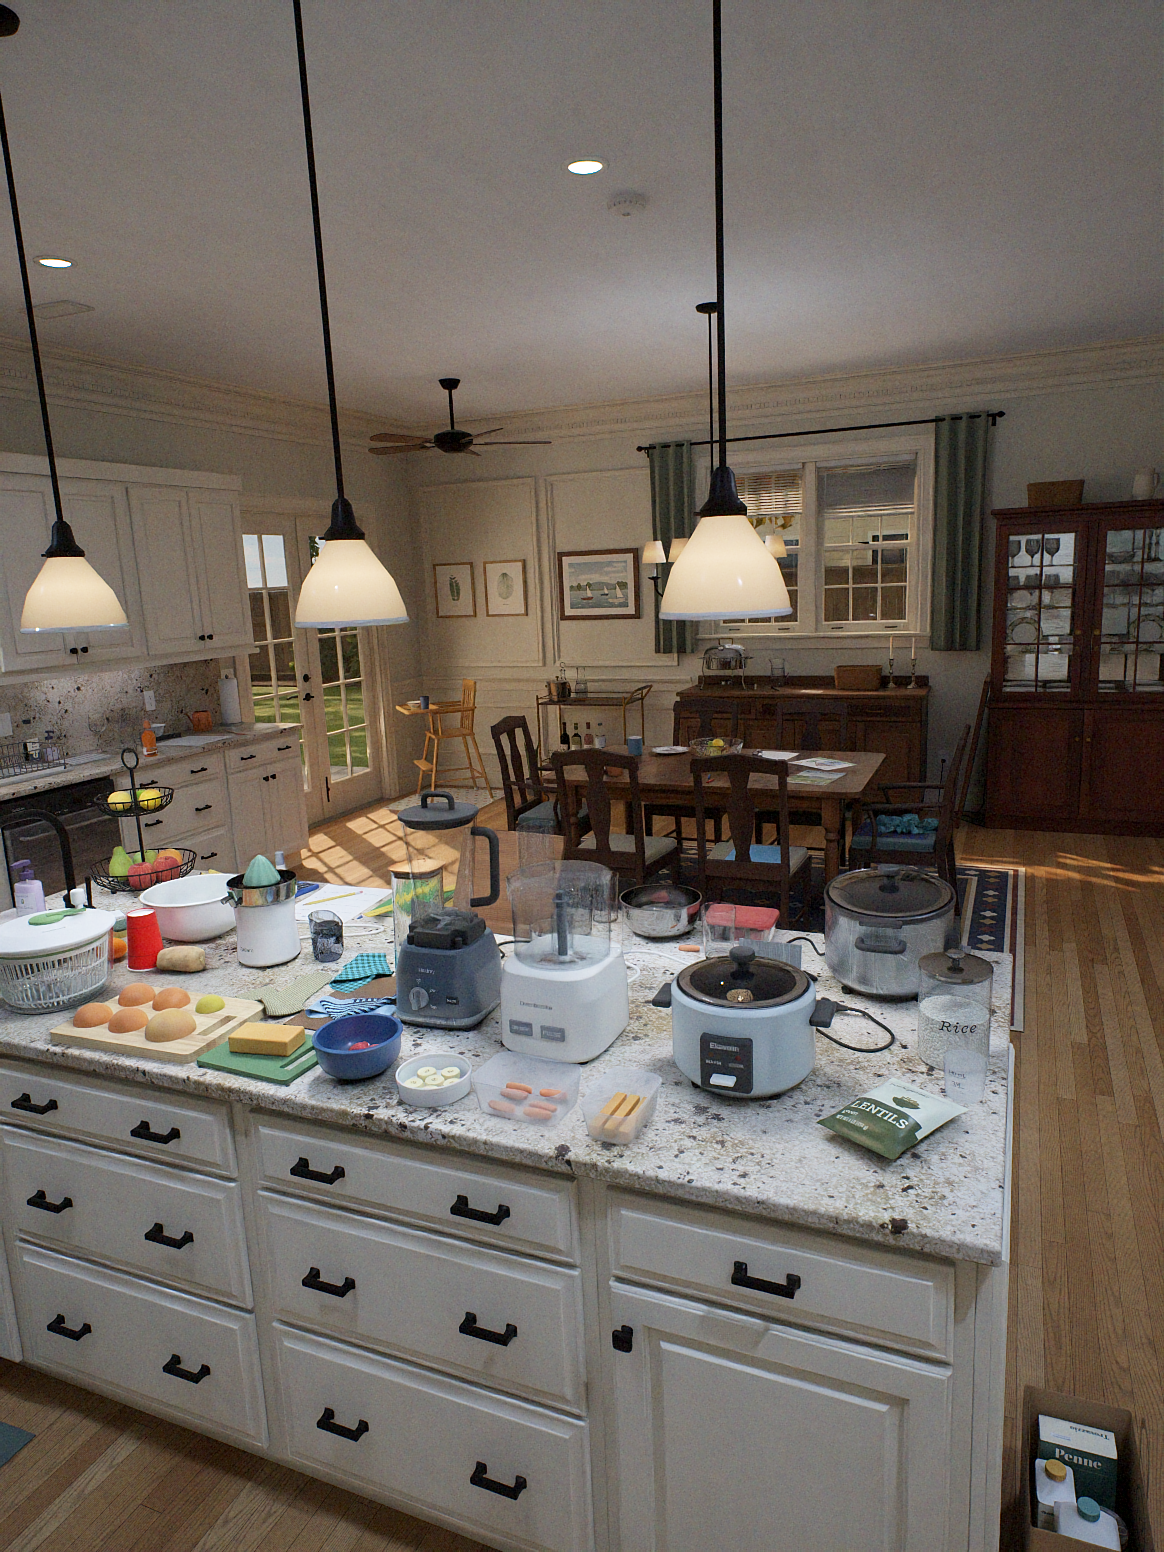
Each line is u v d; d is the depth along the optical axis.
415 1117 1.646
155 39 2.298
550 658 8.213
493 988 2.007
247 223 3.469
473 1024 1.943
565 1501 1.670
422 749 8.787
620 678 7.958
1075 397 6.401
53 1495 2.047
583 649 8.082
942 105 2.800
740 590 1.680
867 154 3.110
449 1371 1.725
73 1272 2.089
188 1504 2.011
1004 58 2.555
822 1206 1.375
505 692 8.440
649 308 4.811
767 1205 1.397
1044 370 6.386
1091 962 4.439
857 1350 1.406
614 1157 1.510
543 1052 1.797
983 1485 1.388
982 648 6.903
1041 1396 1.904
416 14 2.236
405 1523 1.948
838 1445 1.445
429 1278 1.694
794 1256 1.412
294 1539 1.927
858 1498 1.449
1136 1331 2.347
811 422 7.057
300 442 7.153
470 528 8.271
